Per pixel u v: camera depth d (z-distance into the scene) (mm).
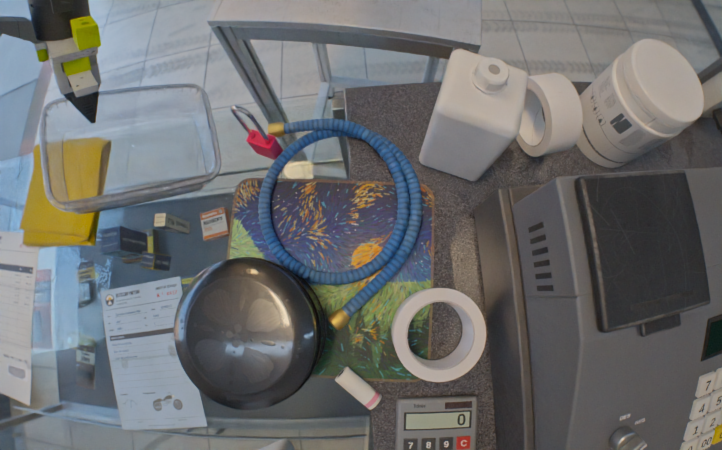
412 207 433
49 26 212
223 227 649
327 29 499
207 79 1549
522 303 320
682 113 307
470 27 481
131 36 1642
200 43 1602
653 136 344
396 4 492
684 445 232
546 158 461
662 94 312
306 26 497
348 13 489
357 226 443
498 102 309
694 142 465
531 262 304
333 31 505
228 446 1200
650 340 222
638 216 226
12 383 399
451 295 376
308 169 1266
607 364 223
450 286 428
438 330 417
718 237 233
